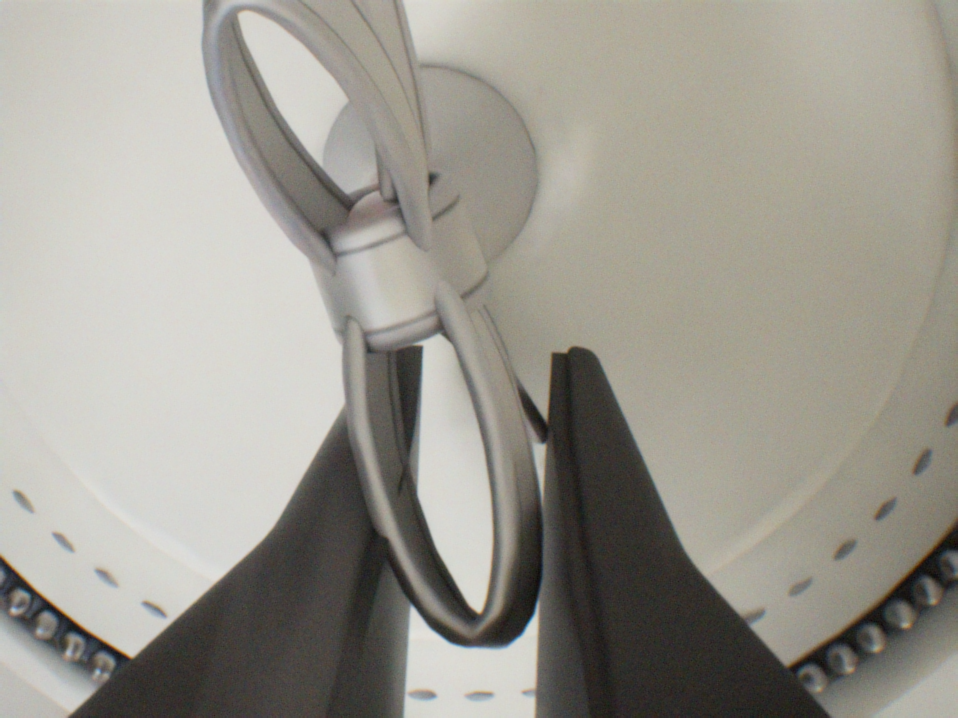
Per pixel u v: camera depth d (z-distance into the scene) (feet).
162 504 0.615
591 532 0.484
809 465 0.591
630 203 0.579
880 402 0.587
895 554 0.600
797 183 0.574
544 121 0.577
